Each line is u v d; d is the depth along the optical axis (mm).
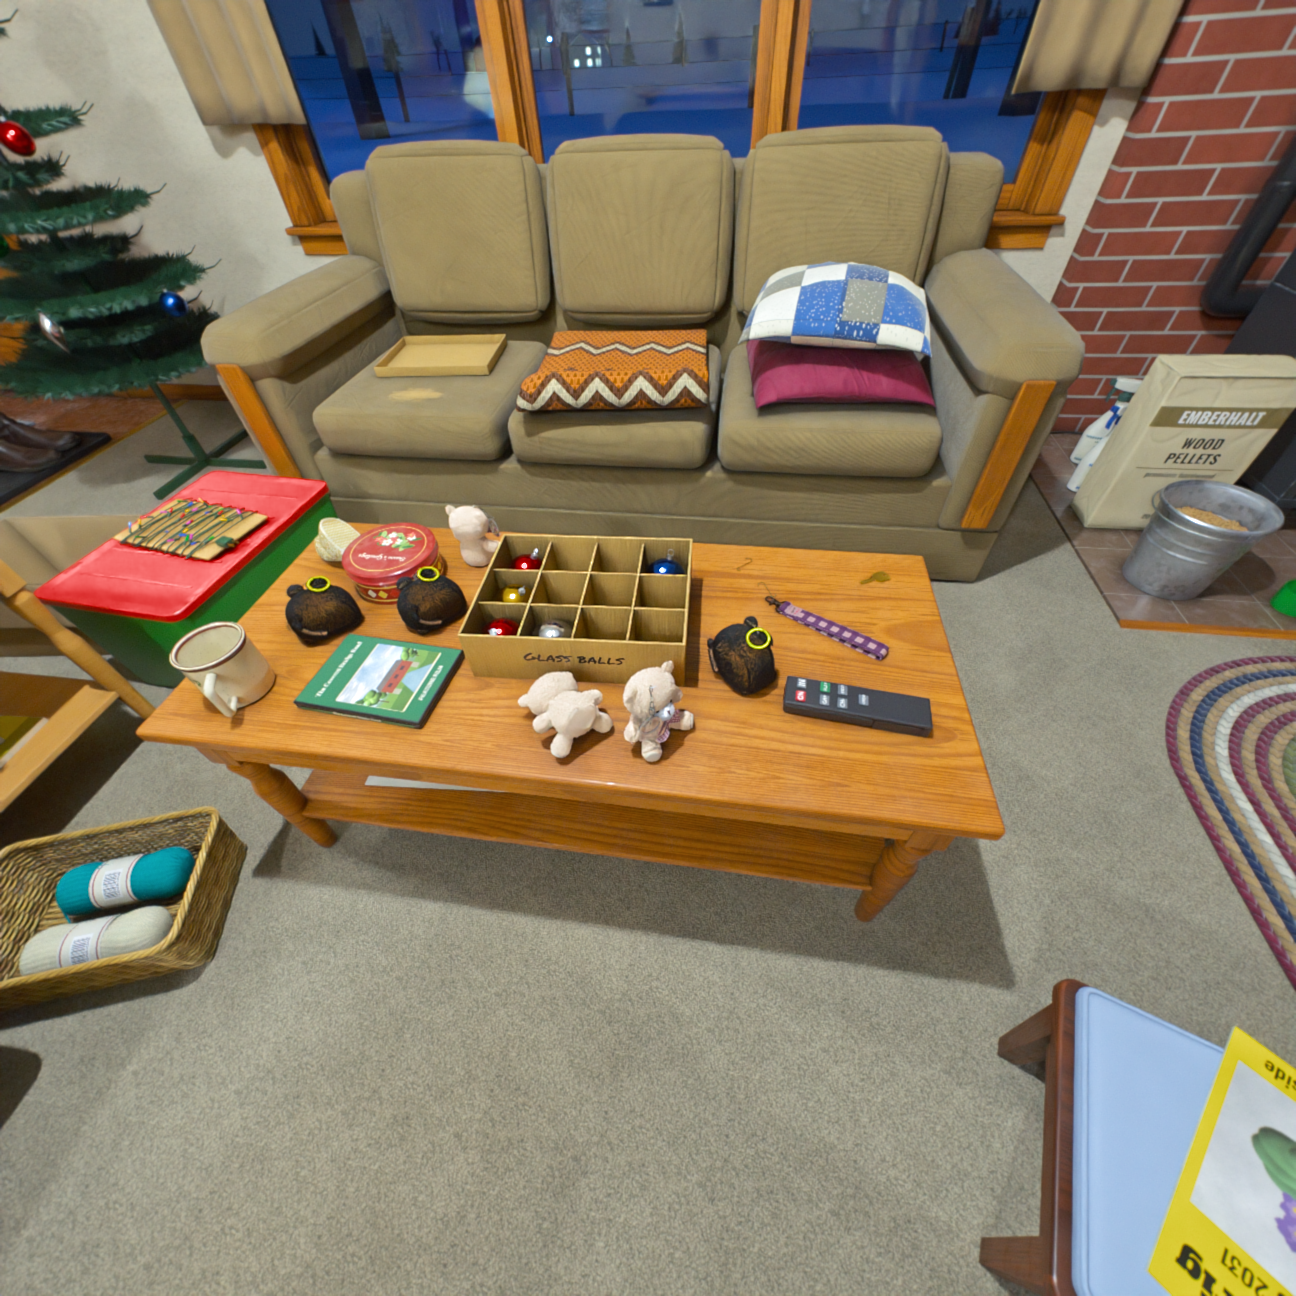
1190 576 1391
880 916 968
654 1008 887
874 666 792
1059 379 1130
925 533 1445
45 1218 757
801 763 689
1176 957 912
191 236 2120
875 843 913
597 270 1601
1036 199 1700
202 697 799
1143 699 1259
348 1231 734
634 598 797
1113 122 1568
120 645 1271
